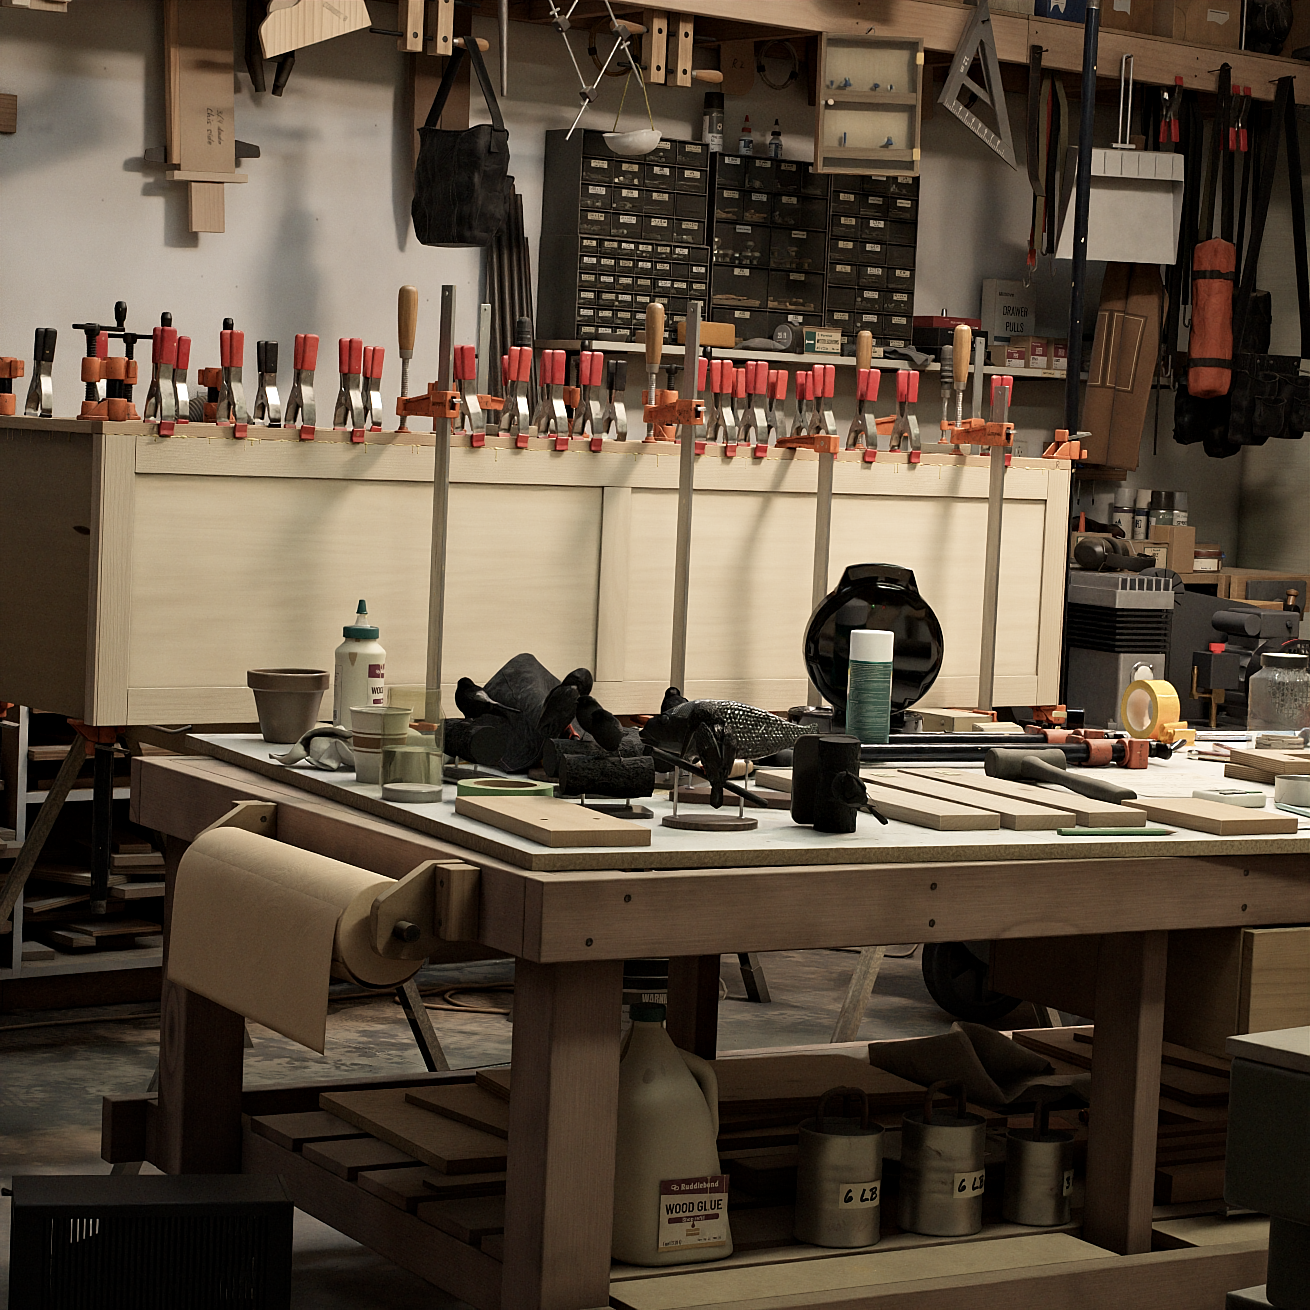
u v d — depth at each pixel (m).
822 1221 3.819
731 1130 4.338
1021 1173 3.969
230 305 7.231
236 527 5.070
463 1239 3.842
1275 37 8.670
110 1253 4.058
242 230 7.235
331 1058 6.018
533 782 3.934
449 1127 4.286
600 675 5.499
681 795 3.995
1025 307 8.752
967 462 5.946
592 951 3.441
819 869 3.587
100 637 4.941
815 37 8.237
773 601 5.714
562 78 7.777
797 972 7.198
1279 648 6.530
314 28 6.546
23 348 6.909
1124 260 8.174
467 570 5.330
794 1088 4.486
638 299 7.788
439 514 5.167
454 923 3.510
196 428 5.007
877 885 3.622
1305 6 8.833
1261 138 9.435
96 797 5.058
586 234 7.681
